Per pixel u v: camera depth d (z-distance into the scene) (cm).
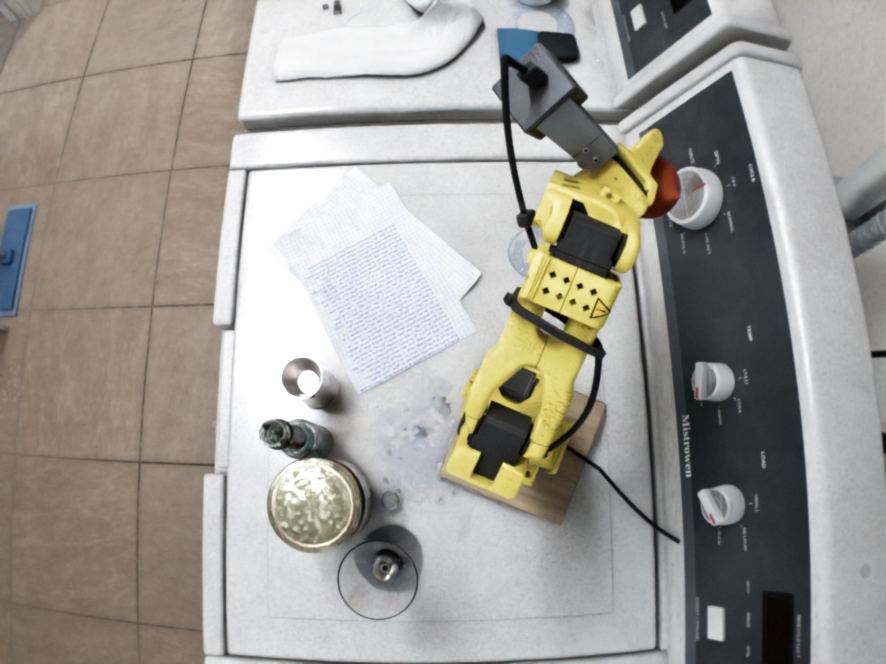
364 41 73.0
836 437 43.5
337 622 56.3
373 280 65.0
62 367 158.1
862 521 41.9
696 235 58.0
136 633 139.1
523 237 66.0
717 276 55.1
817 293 46.7
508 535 58.1
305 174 68.9
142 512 147.5
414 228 66.4
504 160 69.5
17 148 178.5
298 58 72.1
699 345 56.7
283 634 56.1
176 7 191.3
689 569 54.1
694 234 58.3
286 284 65.3
